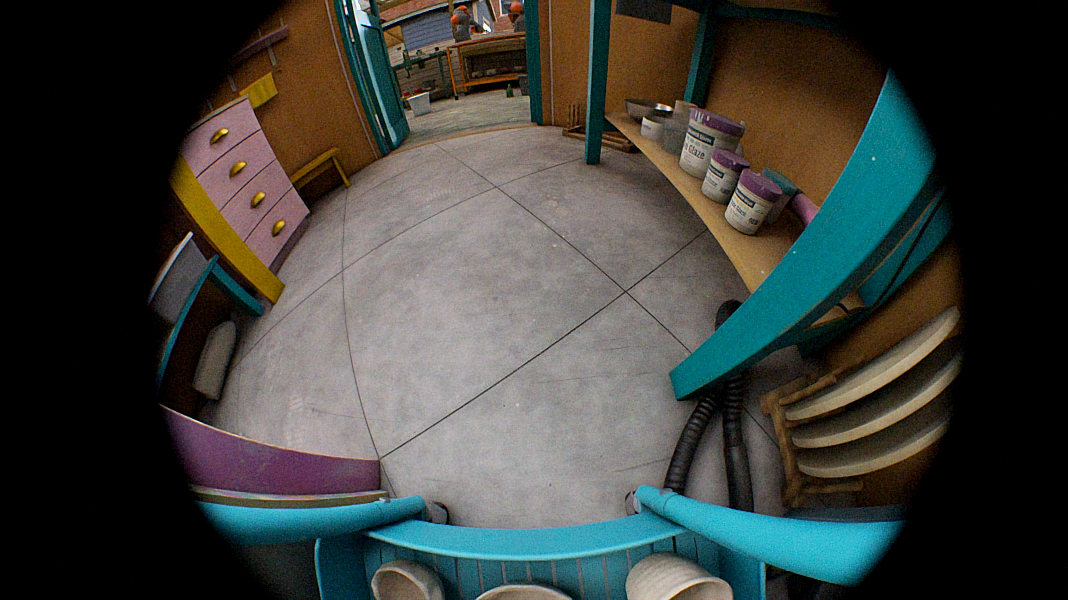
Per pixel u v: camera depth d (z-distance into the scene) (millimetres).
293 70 377
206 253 294
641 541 125
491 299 498
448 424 355
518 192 741
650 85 748
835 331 296
